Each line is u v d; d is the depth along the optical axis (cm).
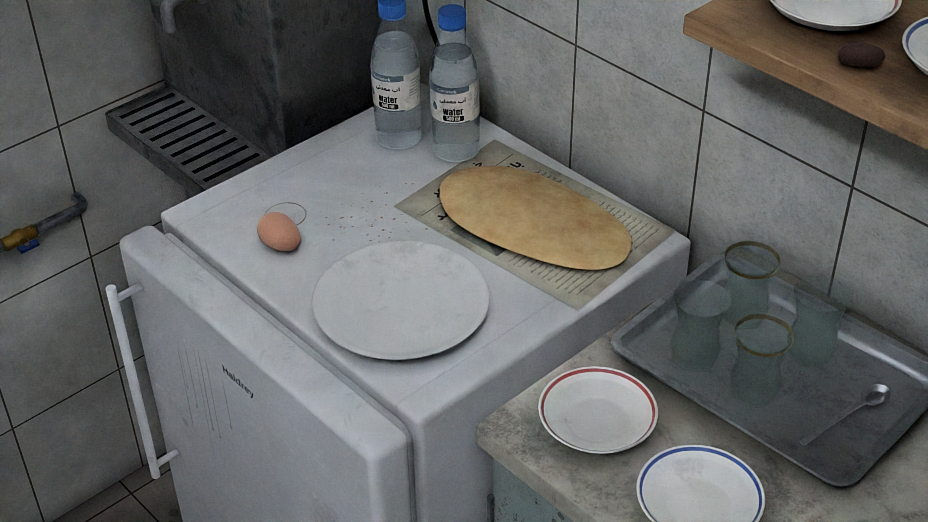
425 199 165.7
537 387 139.1
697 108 152.1
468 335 143.7
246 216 163.6
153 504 236.5
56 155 197.5
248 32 173.9
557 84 168.9
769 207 150.6
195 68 190.5
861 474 126.6
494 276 154.4
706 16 120.4
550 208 161.0
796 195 146.7
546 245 156.3
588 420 134.7
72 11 187.7
